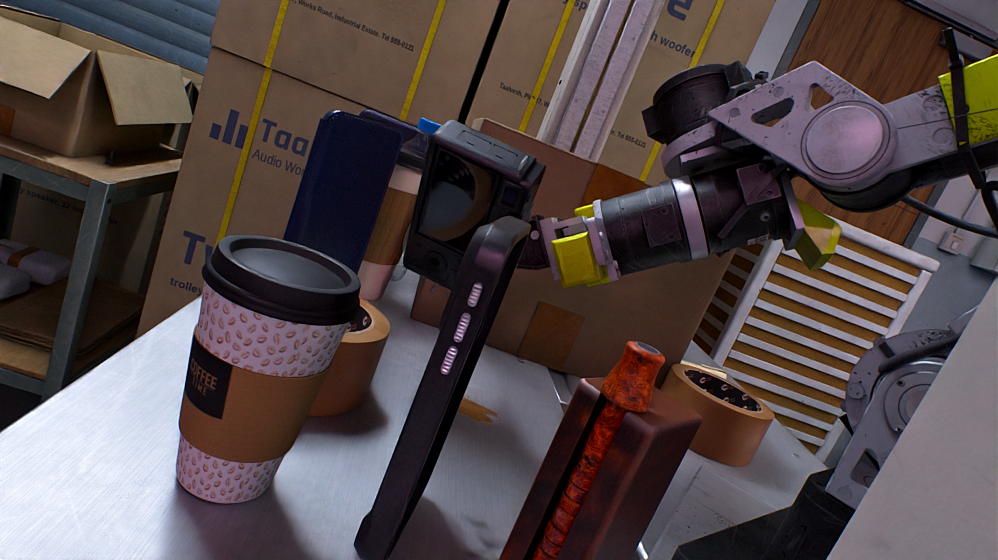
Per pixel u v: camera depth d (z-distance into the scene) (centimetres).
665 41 115.9
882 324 147.3
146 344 36.6
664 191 40.0
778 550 34.0
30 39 108.0
